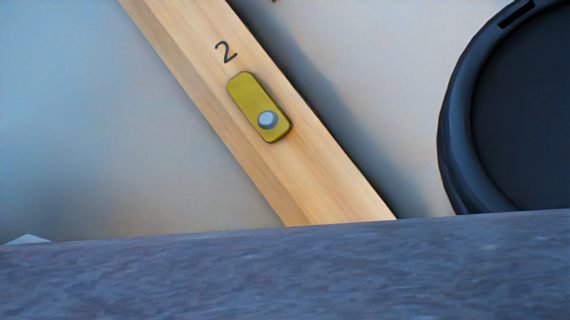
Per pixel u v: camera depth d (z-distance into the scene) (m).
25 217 0.430
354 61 0.411
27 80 0.443
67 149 0.432
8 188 0.435
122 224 0.420
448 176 0.289
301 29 0.419
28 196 0.432
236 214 0.410
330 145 0.392
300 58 0.417
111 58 0.436
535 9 0.282
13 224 0.431
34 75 0.443
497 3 0.403
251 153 0.408
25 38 0.447
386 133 0.402
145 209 0.419
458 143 0.280
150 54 0.432
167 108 0.425
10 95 0.443
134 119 0.428
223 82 0.408
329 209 0.387
